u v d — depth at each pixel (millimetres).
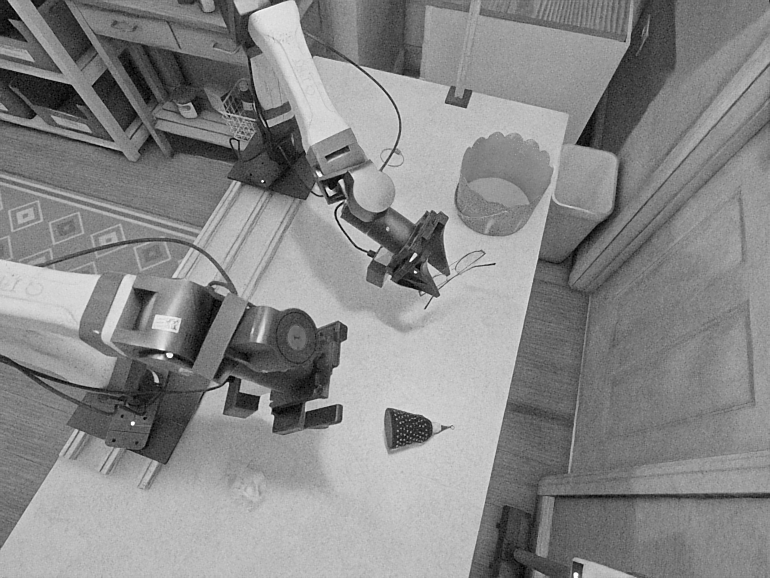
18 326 376
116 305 363
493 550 1344
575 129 1546
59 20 1606
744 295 848
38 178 2010
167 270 1784
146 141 2110
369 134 1043
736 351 833
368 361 792
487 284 861
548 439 1489
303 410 491
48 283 357
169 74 1939
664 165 1163
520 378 1584
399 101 1093
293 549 661
